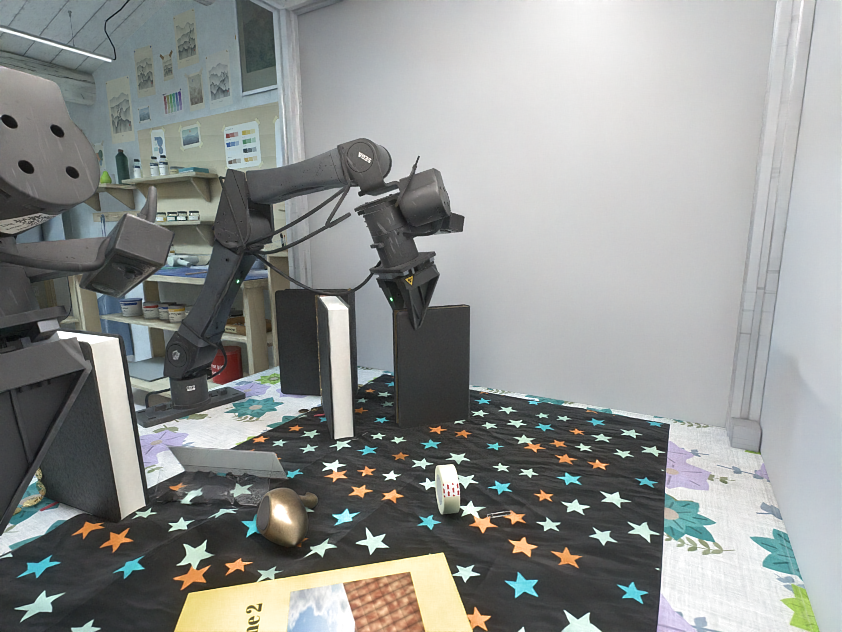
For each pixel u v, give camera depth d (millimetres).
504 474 632
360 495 585
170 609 410
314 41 1057
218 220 753
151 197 330
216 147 2754
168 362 834
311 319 920
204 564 465
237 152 2671
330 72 1049
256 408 880
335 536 492
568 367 891
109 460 514
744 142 700
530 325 915
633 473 632
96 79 3288
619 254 813
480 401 904
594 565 459
